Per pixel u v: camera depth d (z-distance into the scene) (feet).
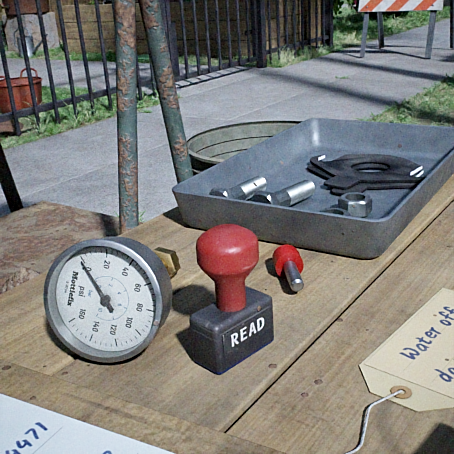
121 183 2.547
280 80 12.935
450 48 15.982
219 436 0.894
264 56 14.666
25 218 3.580
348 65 14.311
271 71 14.160
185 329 1.195
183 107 10.891
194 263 1.466
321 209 1.717
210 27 16.977
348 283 1.329
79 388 1.020
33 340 1.191
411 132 2.123
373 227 1.357
